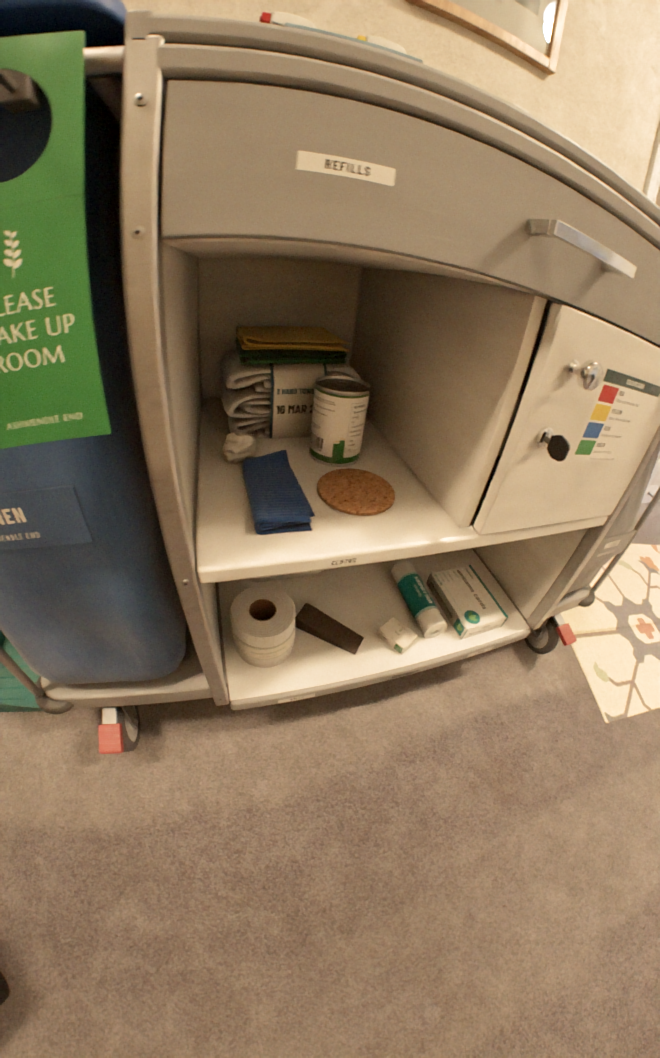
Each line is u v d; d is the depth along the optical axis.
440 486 0.453
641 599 1.055
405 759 0.647
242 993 0.282
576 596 0.773
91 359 0.174
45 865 0.369
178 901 0.387
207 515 0.394
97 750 0.571
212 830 0.500
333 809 0.559
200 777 0.576
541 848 0.482
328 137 0.142
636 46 0.325
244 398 0.503
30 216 0.113
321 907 0.412
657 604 1.038
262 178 0.151
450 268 0.231
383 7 0.299
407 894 0.434
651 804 0.512
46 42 0.061
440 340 0.407
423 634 0.643
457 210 0.184
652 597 1.067
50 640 0.385
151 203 0.143
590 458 0.383
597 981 0.261
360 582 0.757
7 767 0.482
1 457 0.236
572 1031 0.208
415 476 0.509
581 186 0.176
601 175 0.170
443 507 0.451
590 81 0.400
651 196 0.600
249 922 0.379
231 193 0.153
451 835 0.521
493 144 0.155
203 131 0.125
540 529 0.450
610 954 0.291
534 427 0.327
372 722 0.710
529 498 0.396
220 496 0.424
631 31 0.302
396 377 0.531
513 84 0.418
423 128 0.144
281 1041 0.229
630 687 0.772
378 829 0.532
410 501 0.457
